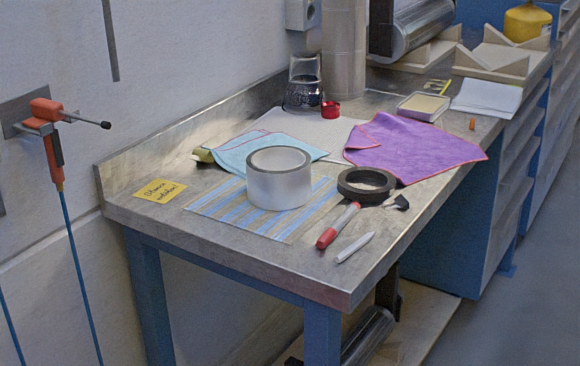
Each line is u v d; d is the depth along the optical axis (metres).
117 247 1.210
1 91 0.921
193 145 1.299
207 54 1.295
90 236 1.144
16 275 1.022
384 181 1.113
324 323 0.934
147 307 1.228
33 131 0.914
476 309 2.111
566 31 1.984
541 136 2.156
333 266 0.904
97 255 1.170
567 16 2.103
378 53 1.618
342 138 1.297
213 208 1.073
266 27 1.444
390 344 1.675
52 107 0.908
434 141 1.258
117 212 1.117
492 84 1.462
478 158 1.197
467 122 1.342
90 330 1.198
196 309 1.478
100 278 1.190
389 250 0.933
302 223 1.013
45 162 1.021
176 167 1.229
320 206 1.056
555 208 2.662
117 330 1.264
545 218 2.596
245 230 1.007
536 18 1.790
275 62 1.508
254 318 1.717
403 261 1.998
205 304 1.504
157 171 1.218
